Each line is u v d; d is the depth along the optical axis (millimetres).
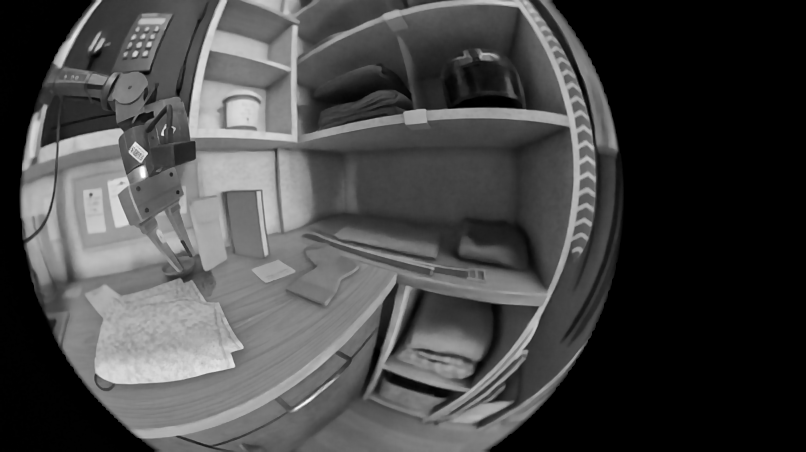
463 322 301
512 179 355
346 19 452
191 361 92
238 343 147
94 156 136
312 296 254
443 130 309
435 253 344
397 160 673
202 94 379
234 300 246
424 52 339
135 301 142
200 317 163
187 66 228
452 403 167
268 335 180
